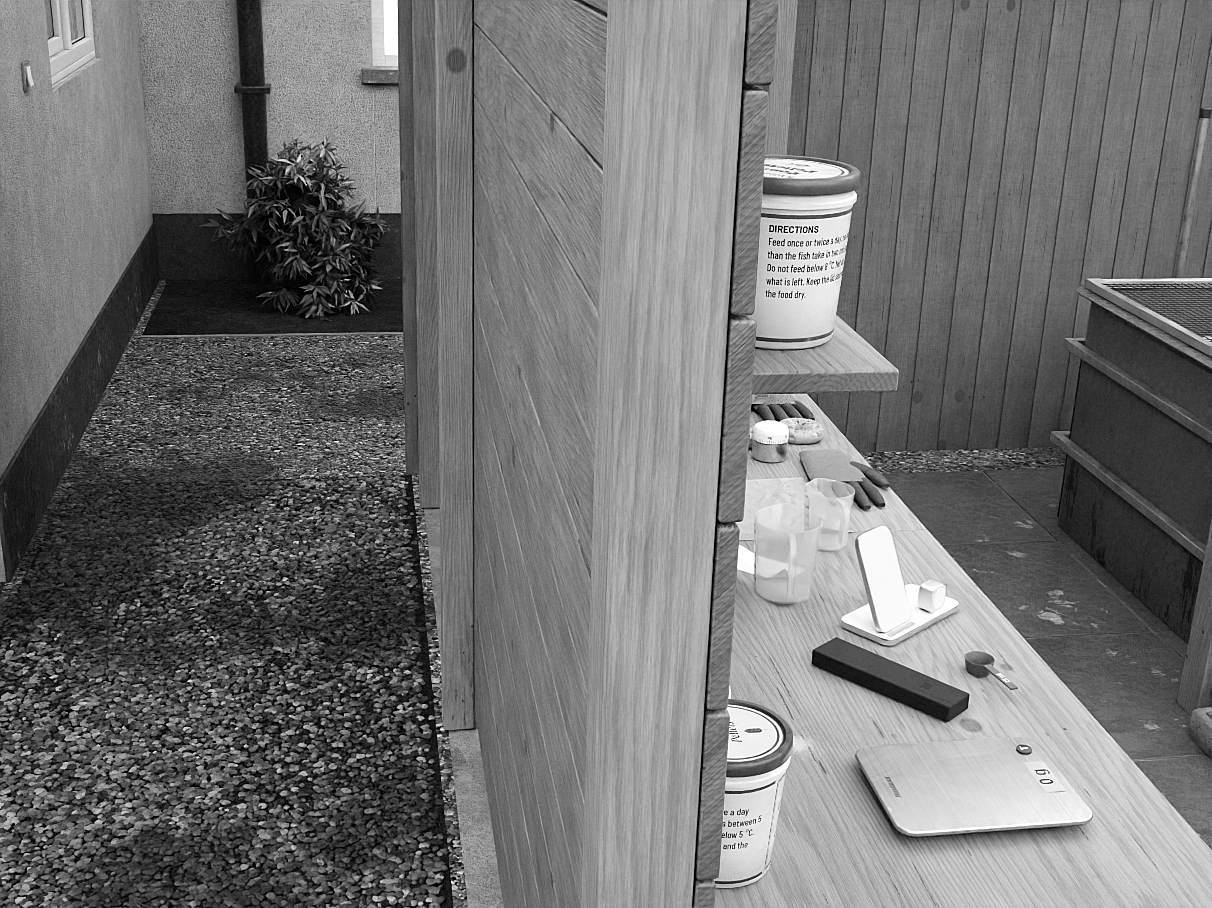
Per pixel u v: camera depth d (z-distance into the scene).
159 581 4.085
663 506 0.943
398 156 7.171
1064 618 4.052
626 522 0.942
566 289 1.646
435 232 4.328
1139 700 3.644
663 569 0.958
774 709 1.802
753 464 2.581
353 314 6.711
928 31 4.643
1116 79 4.795
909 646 1.966
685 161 0.866
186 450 5.045
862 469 2.527
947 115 4.747
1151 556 4.096
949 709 1.778
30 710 3.434
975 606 2.085
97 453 4.991
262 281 7.149
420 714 3.472
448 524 3.229
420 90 4.179
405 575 4.183
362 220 6.744
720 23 0.842
